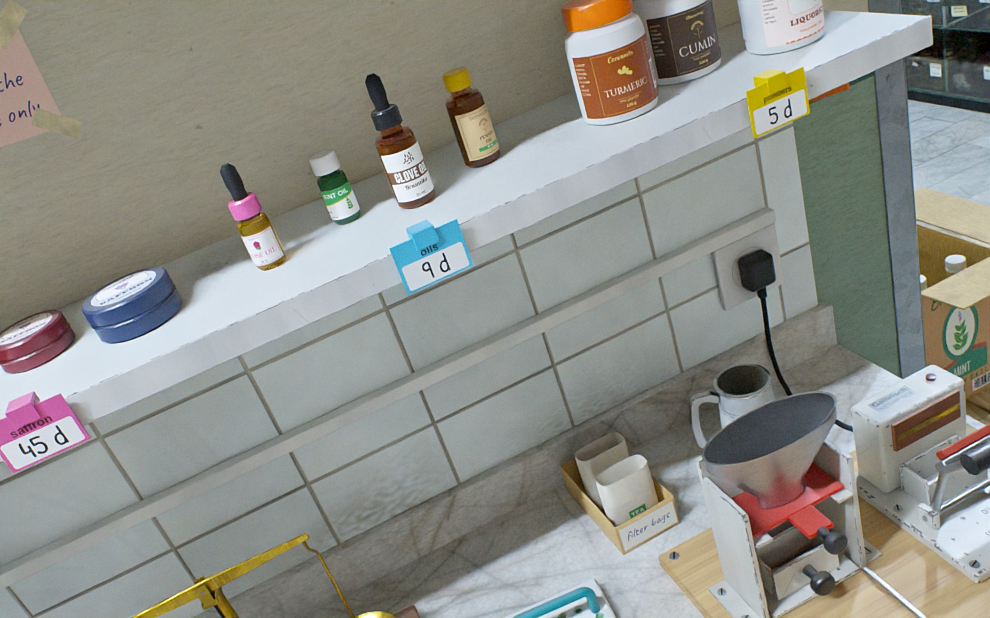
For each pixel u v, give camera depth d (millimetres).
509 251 880
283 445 856
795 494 718
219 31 721
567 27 701
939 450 799
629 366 987
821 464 743
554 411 974
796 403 721
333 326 844
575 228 896
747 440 722
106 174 732
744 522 683
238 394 836
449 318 885
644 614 808
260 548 909
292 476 890
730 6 874
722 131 676
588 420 995
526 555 922
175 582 889
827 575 721
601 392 987
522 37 812
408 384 878
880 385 980
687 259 940
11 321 750
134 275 670
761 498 714
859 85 964
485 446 960
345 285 617
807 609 739
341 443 896
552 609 789
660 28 736
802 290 1034
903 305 1111
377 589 949
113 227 750
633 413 999
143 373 590
